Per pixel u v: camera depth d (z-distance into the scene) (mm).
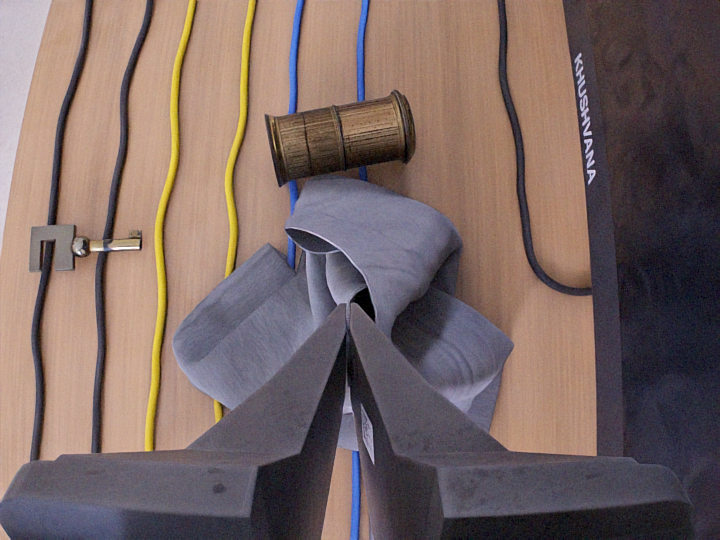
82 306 272
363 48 305
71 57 297
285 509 64
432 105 305
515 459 58
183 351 253
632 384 198
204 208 286
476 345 235
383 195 263
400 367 95
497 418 277
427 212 247
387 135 262
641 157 194
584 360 285
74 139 288
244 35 302
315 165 264
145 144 290
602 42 222
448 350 208
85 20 298
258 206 288
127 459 50
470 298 287
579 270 294
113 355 269
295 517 71
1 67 869
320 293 250
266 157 293
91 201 283
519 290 290
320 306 249
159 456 57
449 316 245
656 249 184
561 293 291
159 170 288
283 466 62
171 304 276
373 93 304
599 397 225
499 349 257
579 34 246
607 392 218
